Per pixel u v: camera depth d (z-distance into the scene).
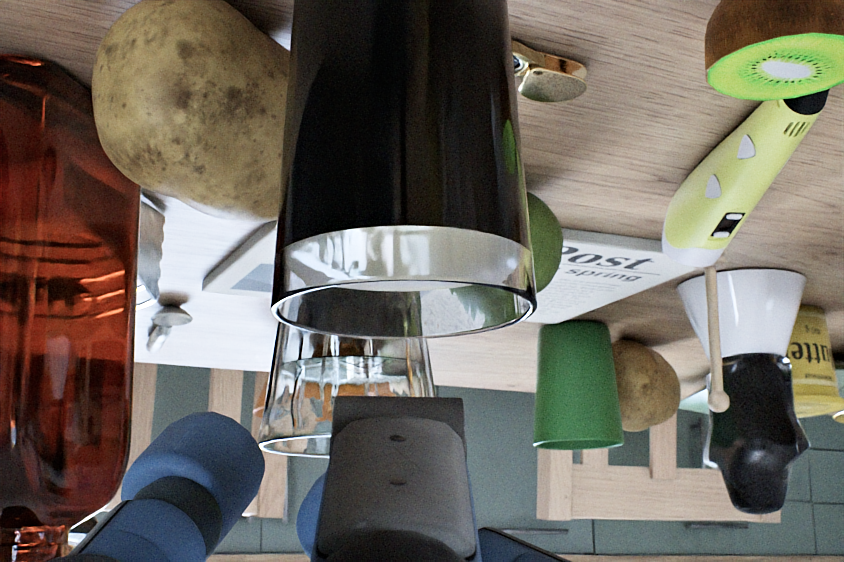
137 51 0.403
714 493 1.762
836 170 0.628
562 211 0.688
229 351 1.066
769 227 0.725
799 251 0.778
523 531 2.938
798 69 0.420
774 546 3.376
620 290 0.837
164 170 0.411
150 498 0.237
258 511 1.474
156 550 0.221
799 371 0.903
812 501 3.484
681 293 0.853
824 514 3.495
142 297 0.869
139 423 1.403
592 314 0.946
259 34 0.426
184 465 0.244
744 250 0.774
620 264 0.770
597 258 0.755
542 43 0.477
